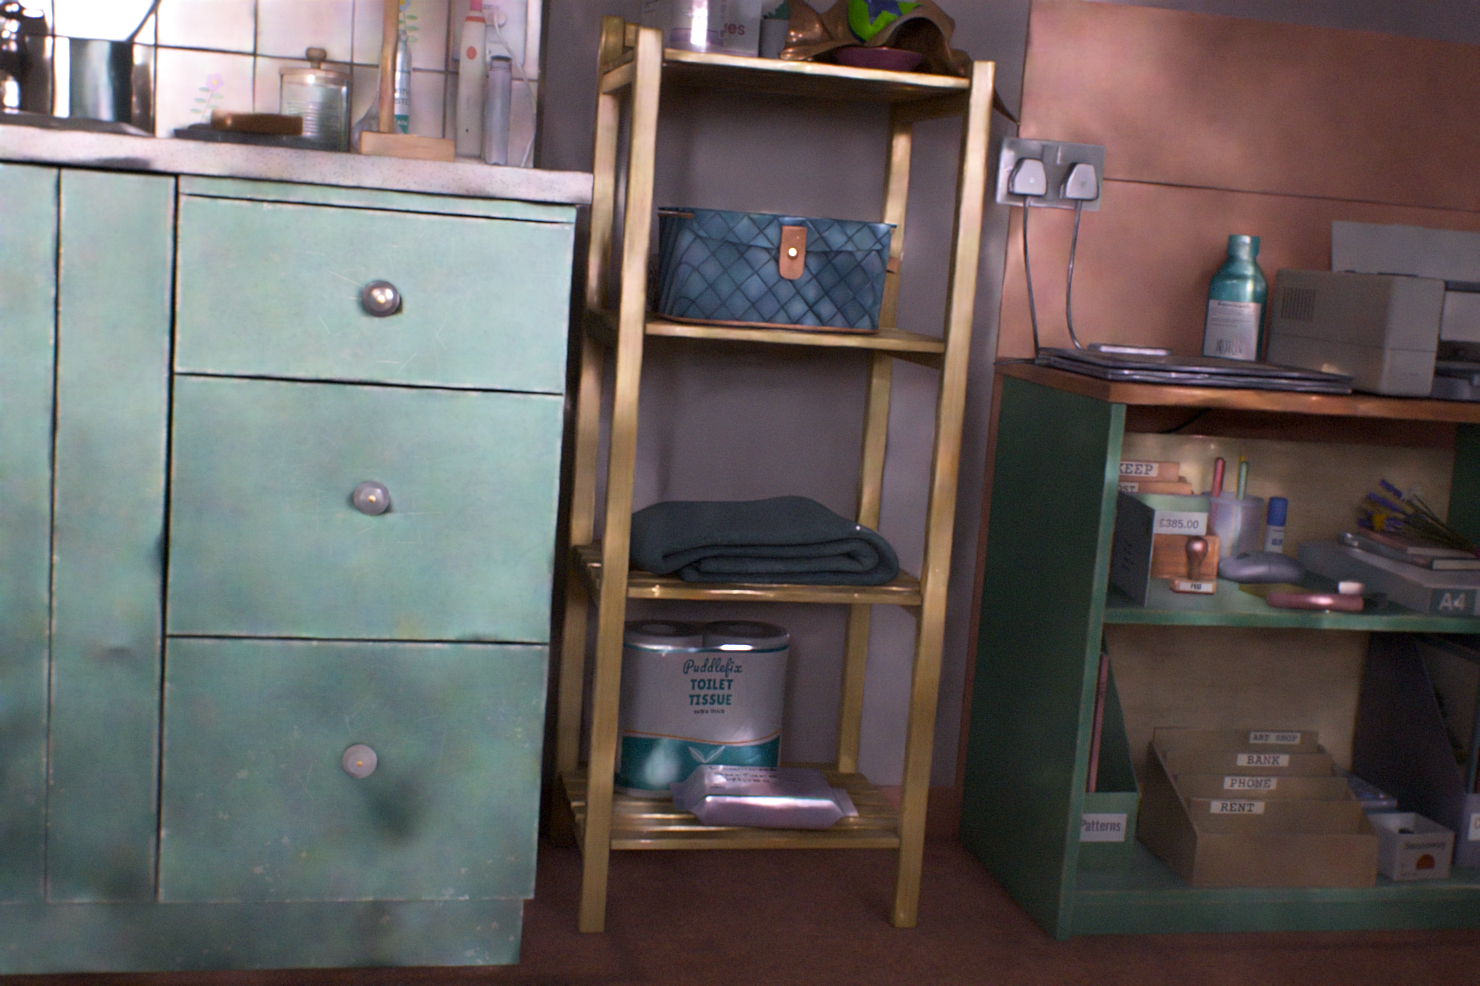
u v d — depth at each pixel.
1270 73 2.458
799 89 2.194
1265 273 2.504
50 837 1.789
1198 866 2.207
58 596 1.754
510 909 1.966
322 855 1.853
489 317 1.804
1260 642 2.553
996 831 2.364
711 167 2.308
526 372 1.821
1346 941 2.236
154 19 2.126
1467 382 2.166
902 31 2.070
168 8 2.126
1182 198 2.459
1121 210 2.442
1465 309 2.146
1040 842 2.220
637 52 1.933
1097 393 2.080
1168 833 2.282
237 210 1.734
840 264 2.051
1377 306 2.151
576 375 2.311
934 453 2.090
